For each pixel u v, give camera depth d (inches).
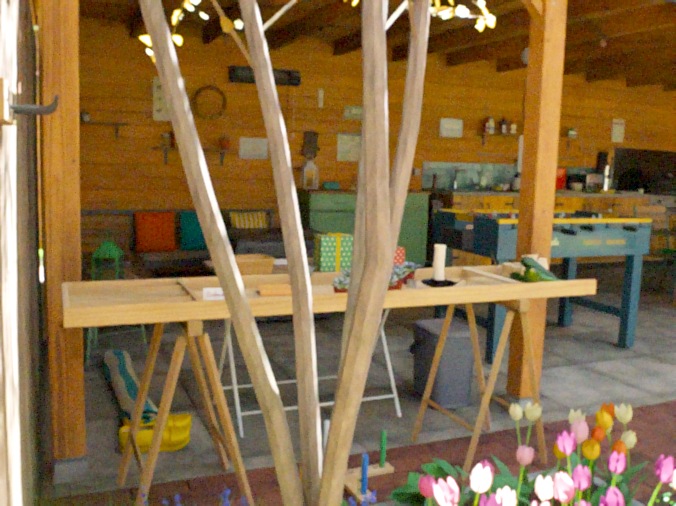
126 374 134.95
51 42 88.64
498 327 161.04
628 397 141.35
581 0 184.19
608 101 338.70
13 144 58.04
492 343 161.37
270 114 58.81
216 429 98.57
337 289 91.05
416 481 90.97
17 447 51.31
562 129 329.53
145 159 254.61
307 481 61.25
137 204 255.75
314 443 60.90
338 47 272.89
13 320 53.00
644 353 175.51
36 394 100.33
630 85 338.91
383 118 46.58
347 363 51.32
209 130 262.55
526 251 126.02
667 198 328.92
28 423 70.38
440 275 99.80
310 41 273.44
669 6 188.74
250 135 269.20
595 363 165.55
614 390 145.66
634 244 173.84
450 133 304.81
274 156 59.17
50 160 90.68
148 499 93.62
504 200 290.07
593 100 334.77
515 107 316.86
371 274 46.91
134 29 230.95
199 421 122.19
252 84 266.63
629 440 85.70
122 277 158.68
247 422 122.58
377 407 132.19
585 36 220.06
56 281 93.12
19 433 55.02
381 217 46.36
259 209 271.83
